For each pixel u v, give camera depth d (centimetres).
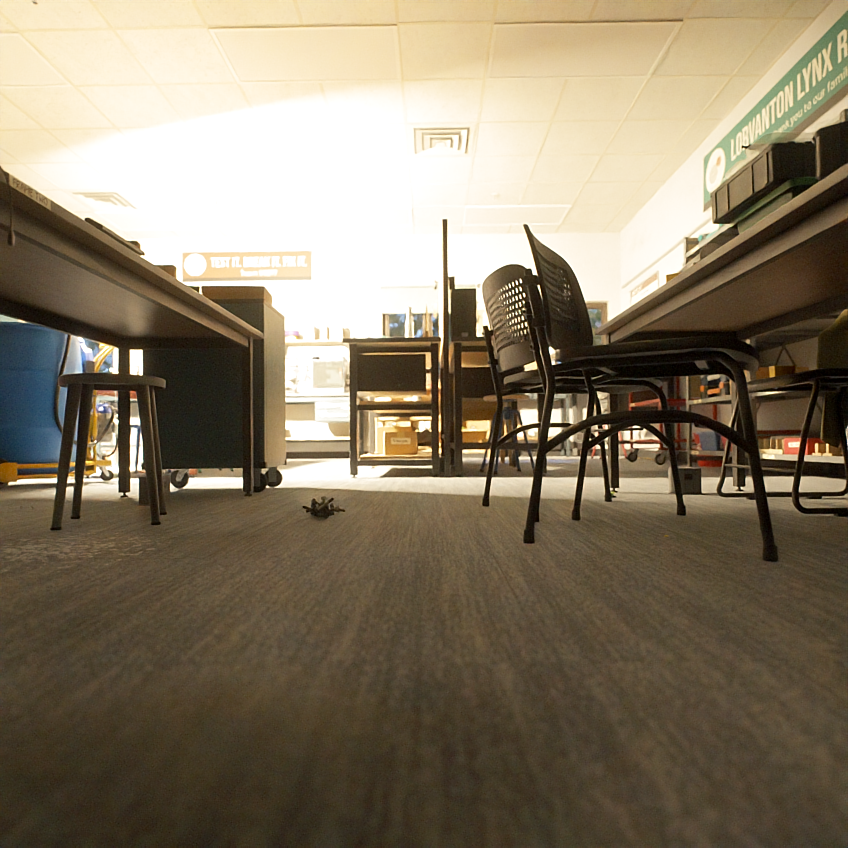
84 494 286.7
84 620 83.8
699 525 167.1
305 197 658.7
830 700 56.1
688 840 36.9
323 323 783.1
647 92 463.7
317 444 780.7
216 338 271.0
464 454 746.8
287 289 784.2
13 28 383.7
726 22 385.4
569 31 391.9
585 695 57.9
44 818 39.6
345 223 737.5
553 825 38.5
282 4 365.8
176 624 81.6
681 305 192.6
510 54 415.0
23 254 148.9
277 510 213.5
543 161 578.5
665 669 64.1
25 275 167.7
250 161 572.1
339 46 404.7
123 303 203.0
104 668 66.0
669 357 131.8
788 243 134.9
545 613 85.1
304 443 780.9
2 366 324.4
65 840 37.4
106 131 513.3
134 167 581.6
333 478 387.2
